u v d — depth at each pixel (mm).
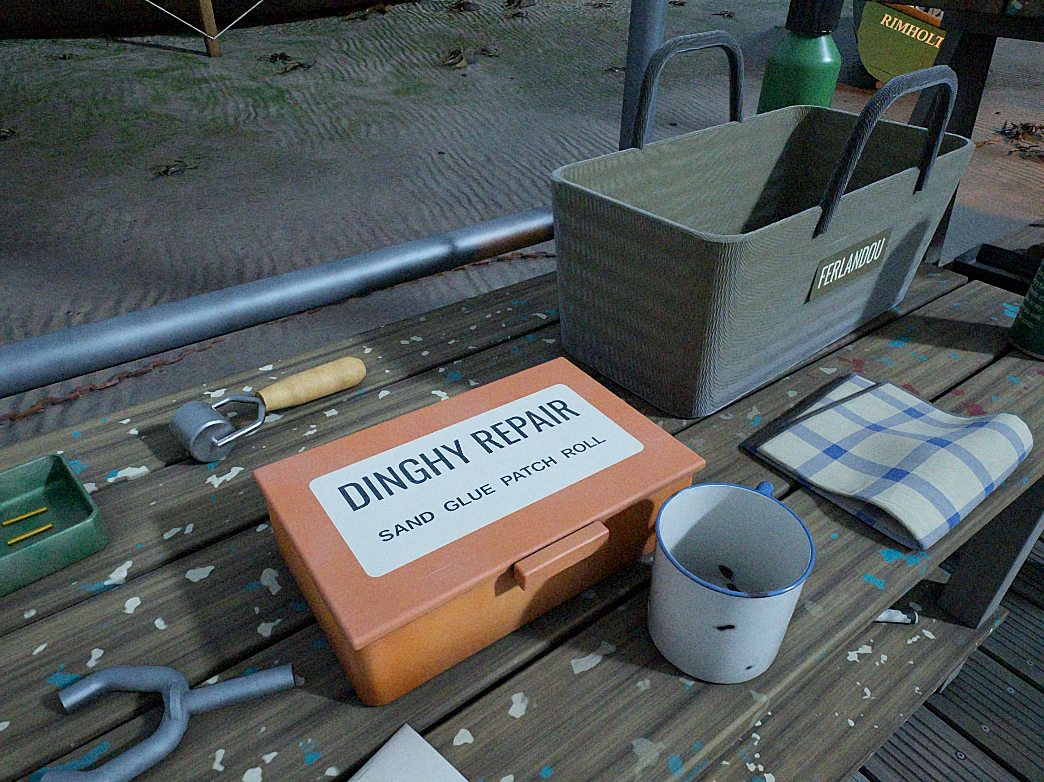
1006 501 548
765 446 569
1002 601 1113
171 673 395
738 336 568
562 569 400
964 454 528
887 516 514
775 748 773
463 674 410
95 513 470
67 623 436
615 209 556
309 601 432
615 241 571
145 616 440
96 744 376
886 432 568
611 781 362
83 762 368
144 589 457
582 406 507
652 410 621
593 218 580
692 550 453
